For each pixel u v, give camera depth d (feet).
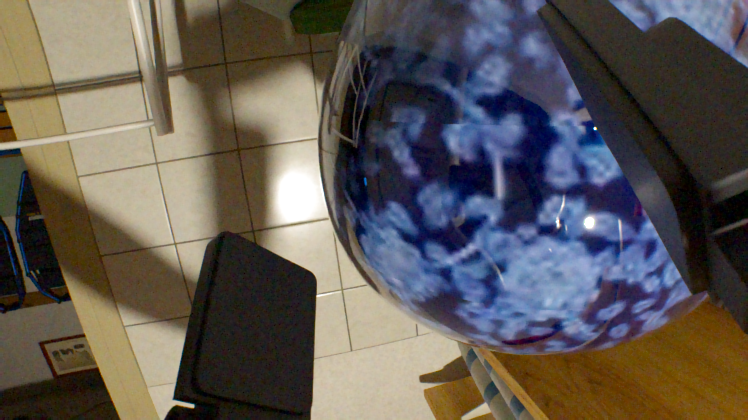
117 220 2.092
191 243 2.234
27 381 6.211
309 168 2.303
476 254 0.470
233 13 1.990
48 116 1.862
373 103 0.516
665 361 1.265
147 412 2.407
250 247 0.305
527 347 0.541
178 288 2.276
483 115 0.424
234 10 1.987
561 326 0.483
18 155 5.322
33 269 5.540
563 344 0.515
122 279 2.176
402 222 0.517
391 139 0.498
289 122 2.212
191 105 2.054
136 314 2.246
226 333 0.252
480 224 0.453
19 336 5.998
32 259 5.525
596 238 0.413
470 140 0.435
